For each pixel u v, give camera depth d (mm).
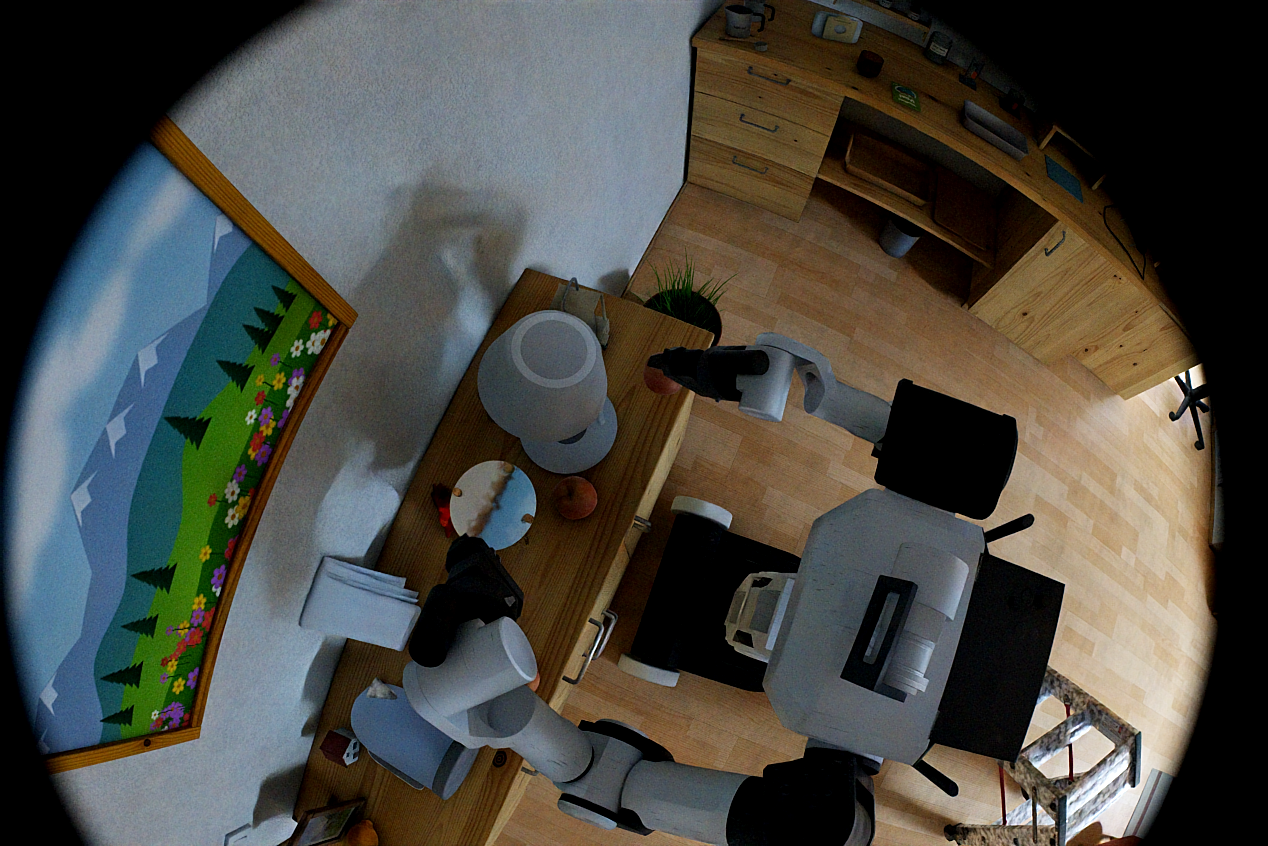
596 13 722
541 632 1026
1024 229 1366
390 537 1063
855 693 473
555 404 727
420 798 1001
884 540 490
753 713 1815
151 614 472
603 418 1019
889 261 1975
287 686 870
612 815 596
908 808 1727
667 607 1684
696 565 1693
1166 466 1779
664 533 1902
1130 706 1667
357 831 946
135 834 477
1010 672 439
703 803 543
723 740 1810
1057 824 980
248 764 789
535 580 1037
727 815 518
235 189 350
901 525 488
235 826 773
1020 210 1407
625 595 1886
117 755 423
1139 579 1737
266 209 424
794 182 1709
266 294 481
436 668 480
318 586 846
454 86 568
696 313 1685
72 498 316
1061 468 1830
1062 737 1221
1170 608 1696
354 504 900
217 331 436
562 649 1020
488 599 558
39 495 272
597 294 927
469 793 997
